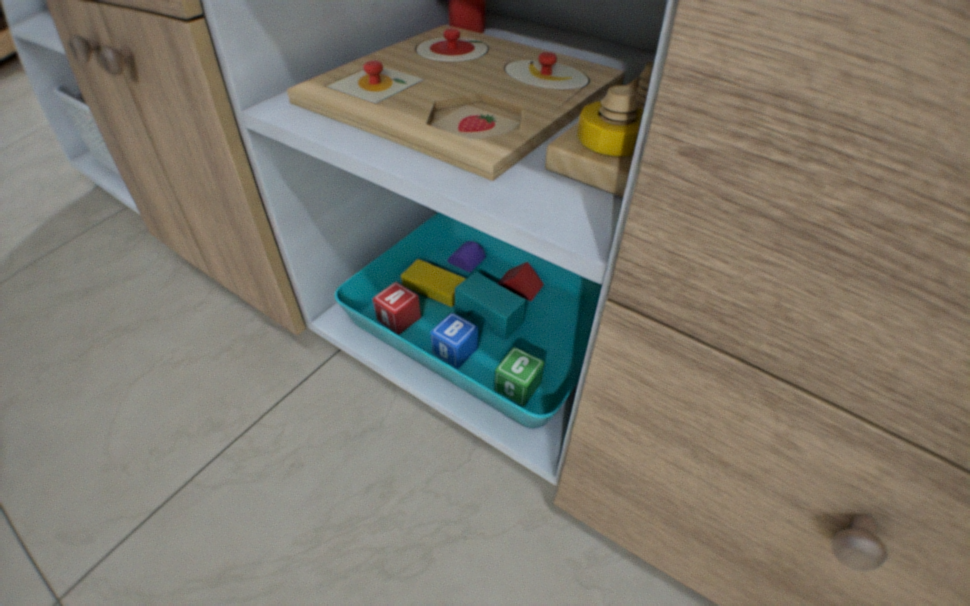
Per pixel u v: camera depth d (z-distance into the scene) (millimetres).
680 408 309
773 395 261
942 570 257
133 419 612
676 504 373
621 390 331
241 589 484
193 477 565
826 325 220
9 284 774
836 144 176
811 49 162
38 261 815
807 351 234
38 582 465
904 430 225
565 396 505
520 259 705
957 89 142
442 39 522
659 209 236
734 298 241
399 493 562
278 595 482
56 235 866
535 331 626
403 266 682
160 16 385
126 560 493
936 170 160
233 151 452
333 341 622
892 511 257
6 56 1644
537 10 601
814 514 294
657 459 354
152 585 479
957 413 204
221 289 776
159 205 658
